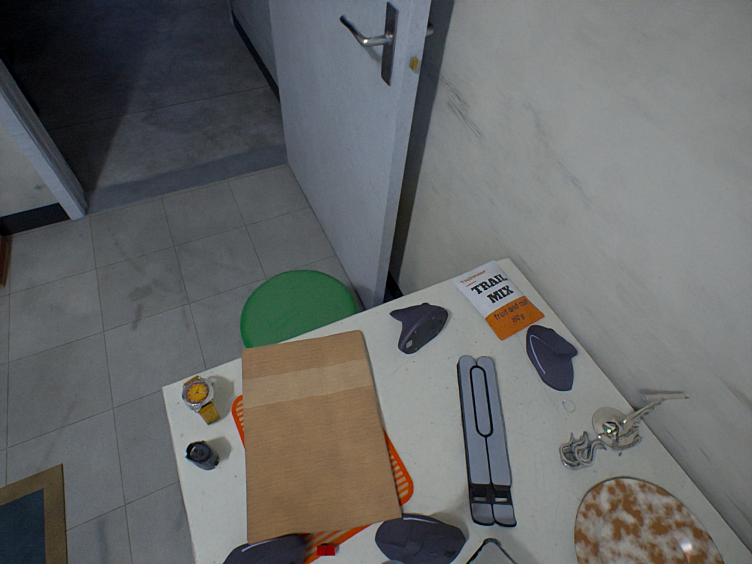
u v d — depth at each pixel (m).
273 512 0.580
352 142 1.227
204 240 1.834
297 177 2.048
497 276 0.835
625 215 0.638
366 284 1.545
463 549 0.585
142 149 2.166
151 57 2.685
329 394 0.697
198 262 1.763
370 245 1.367
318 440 0.653
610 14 0.565
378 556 0.576
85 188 1.986
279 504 0.589
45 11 2.979
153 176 2.051
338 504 0.600
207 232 1.861
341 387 0.702
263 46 2.393
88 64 2.606
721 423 0.601
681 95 0.517
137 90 2.468
